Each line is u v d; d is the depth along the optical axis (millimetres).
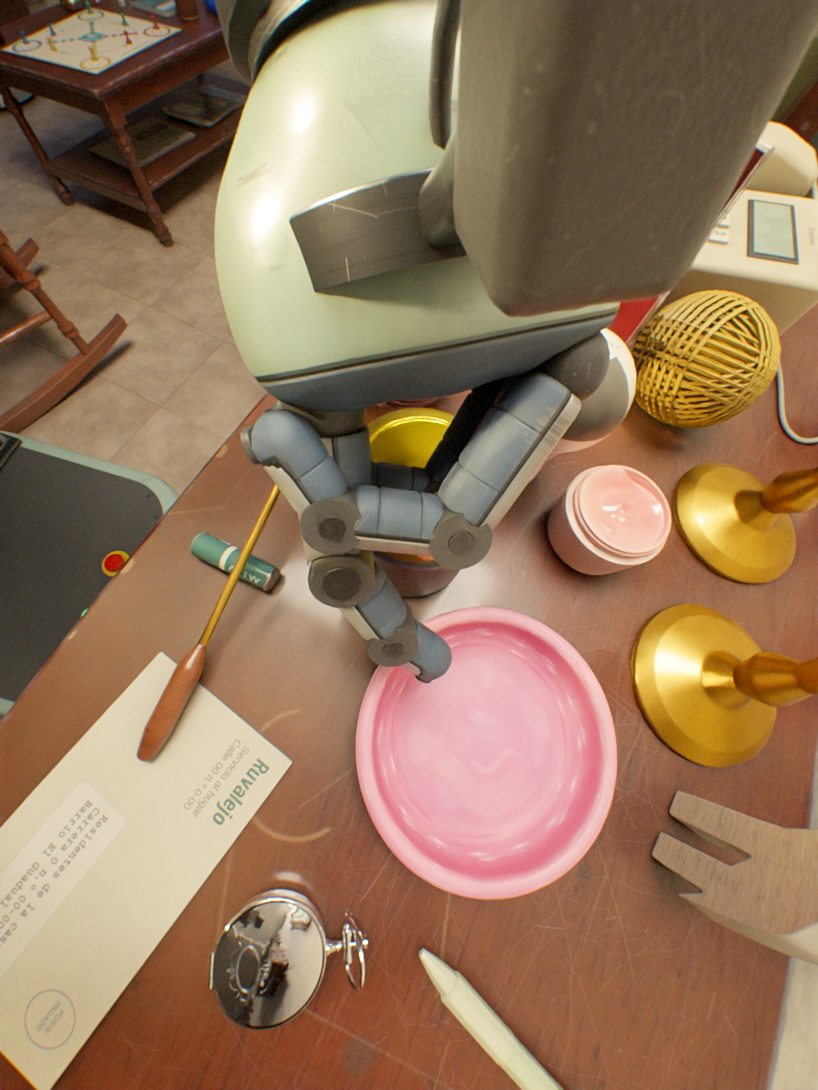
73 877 160
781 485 220
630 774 202
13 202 1328
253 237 66
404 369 76
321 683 202
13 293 1181
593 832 164
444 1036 157
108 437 1043
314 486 90
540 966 169
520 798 185
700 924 181
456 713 195
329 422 92
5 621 623
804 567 260
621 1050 161
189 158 1275
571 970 170
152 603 206
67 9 1049
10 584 644
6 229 1277
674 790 202
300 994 148
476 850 172
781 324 270
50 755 176
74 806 169
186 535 221
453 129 55
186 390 1121
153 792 175
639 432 284
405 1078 150
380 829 157
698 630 221
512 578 233
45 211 1326
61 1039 140
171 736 184
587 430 170
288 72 55
